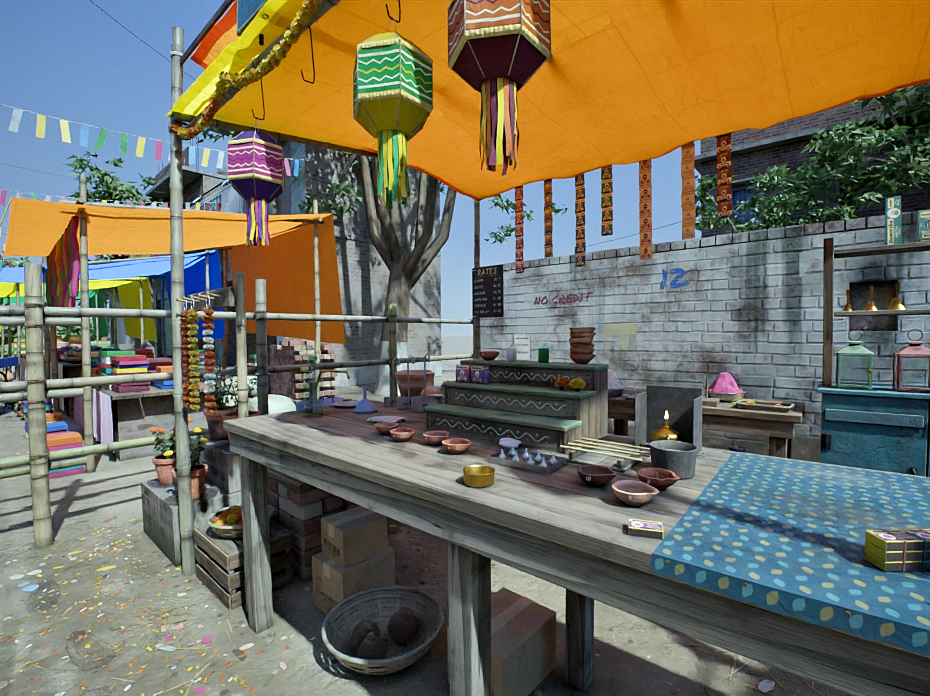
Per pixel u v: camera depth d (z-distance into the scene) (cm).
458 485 93.0
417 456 115.6
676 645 154.8
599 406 133.1
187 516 202.3
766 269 336.2
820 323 315.0
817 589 52.2
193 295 196.6
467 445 115.6
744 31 152.6
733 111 207.8
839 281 307.1
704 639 59.5
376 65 96.9
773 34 159.1
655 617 63.8
